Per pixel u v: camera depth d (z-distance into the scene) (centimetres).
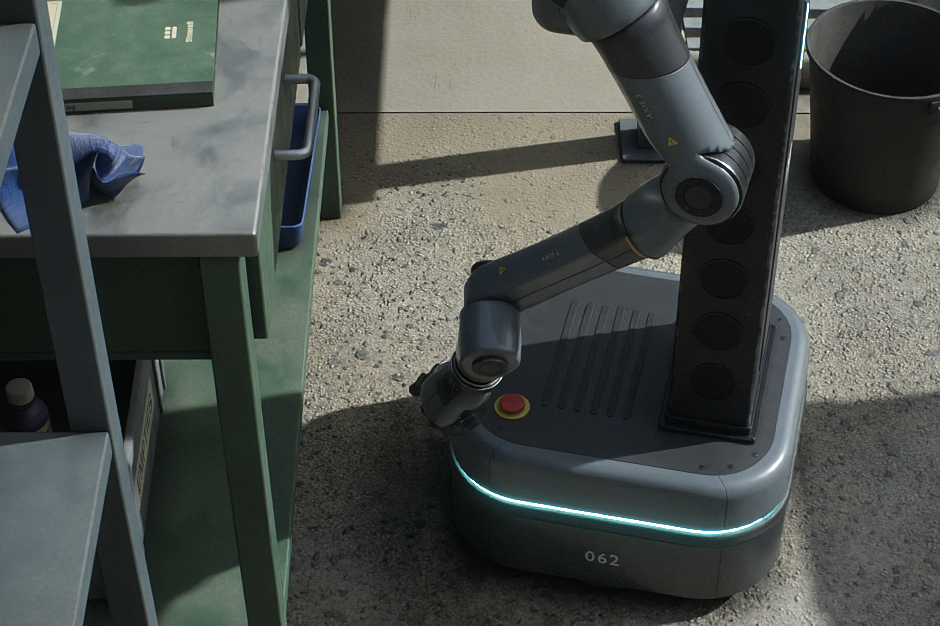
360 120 346.1
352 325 306.8
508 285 226.5
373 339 304.6
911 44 335.3
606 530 257.3
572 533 259.5
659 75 201.2
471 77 356.7
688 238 235.9
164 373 259.6
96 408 180.8
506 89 354.3
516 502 258.4
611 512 255.4
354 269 316.6
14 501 175.8
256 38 206.5
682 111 203.7
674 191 209.6
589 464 252.4
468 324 227.2
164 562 240.7
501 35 367.0
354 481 282.5
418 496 280.8
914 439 292.4
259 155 191.7
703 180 207.3
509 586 269.1
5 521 174.0
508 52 363.0
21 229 182.2
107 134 193.5
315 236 287.6
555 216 328.1
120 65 199.2
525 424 256.9
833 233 327.3
